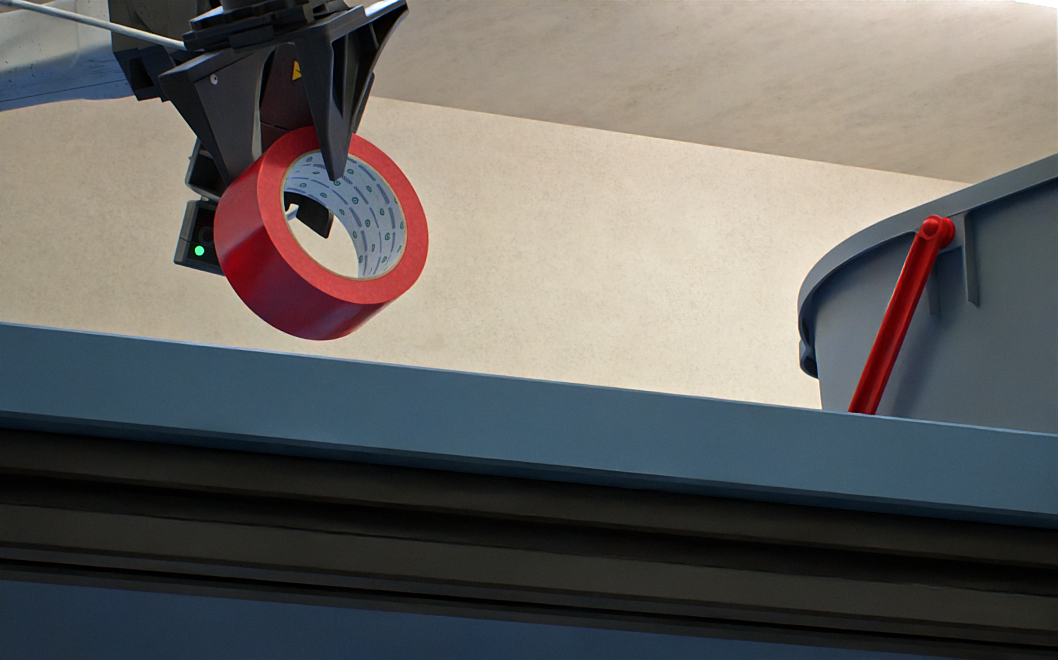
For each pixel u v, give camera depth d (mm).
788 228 6731
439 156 6496
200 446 751
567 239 6512
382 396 762
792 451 794
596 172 6620
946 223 1230
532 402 775
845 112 6573
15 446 734
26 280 6016
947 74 6371
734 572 782
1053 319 1182
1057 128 6650
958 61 6306
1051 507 812
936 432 811
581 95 6494
